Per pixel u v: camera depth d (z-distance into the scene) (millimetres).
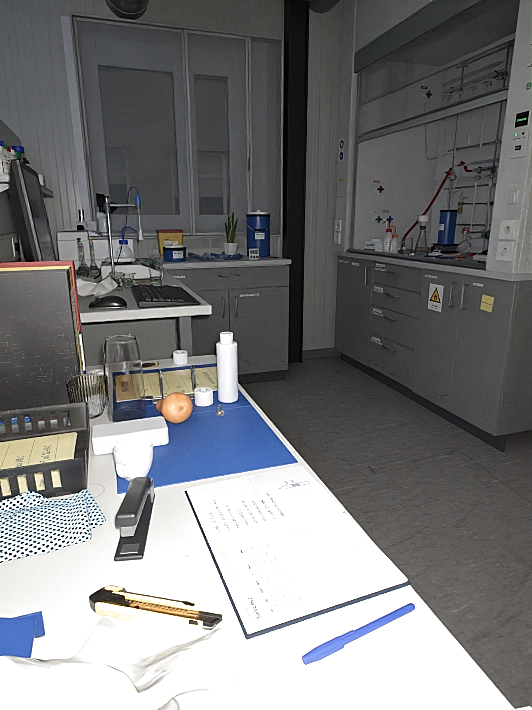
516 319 2239
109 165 3137
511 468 2287
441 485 2143
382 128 3081
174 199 3321
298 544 637
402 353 3081
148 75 3074
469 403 2539
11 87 2929
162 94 3128
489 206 3255
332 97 3569
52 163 3103
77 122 3081
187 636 506
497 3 2519
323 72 3501
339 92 3576
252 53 3225
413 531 1830
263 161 3435
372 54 3067
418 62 3457
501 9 2592
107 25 2934
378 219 3634
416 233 3858
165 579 586
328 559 609
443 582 1575
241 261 3114
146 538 653
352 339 3701
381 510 1961
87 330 1968
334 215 3820
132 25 2971
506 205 2157
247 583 569
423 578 1592
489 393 2397
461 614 1449
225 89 3230
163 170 3250
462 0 2312
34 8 2865
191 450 905
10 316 1034
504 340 2275
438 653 486
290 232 3667
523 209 2083
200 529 677
